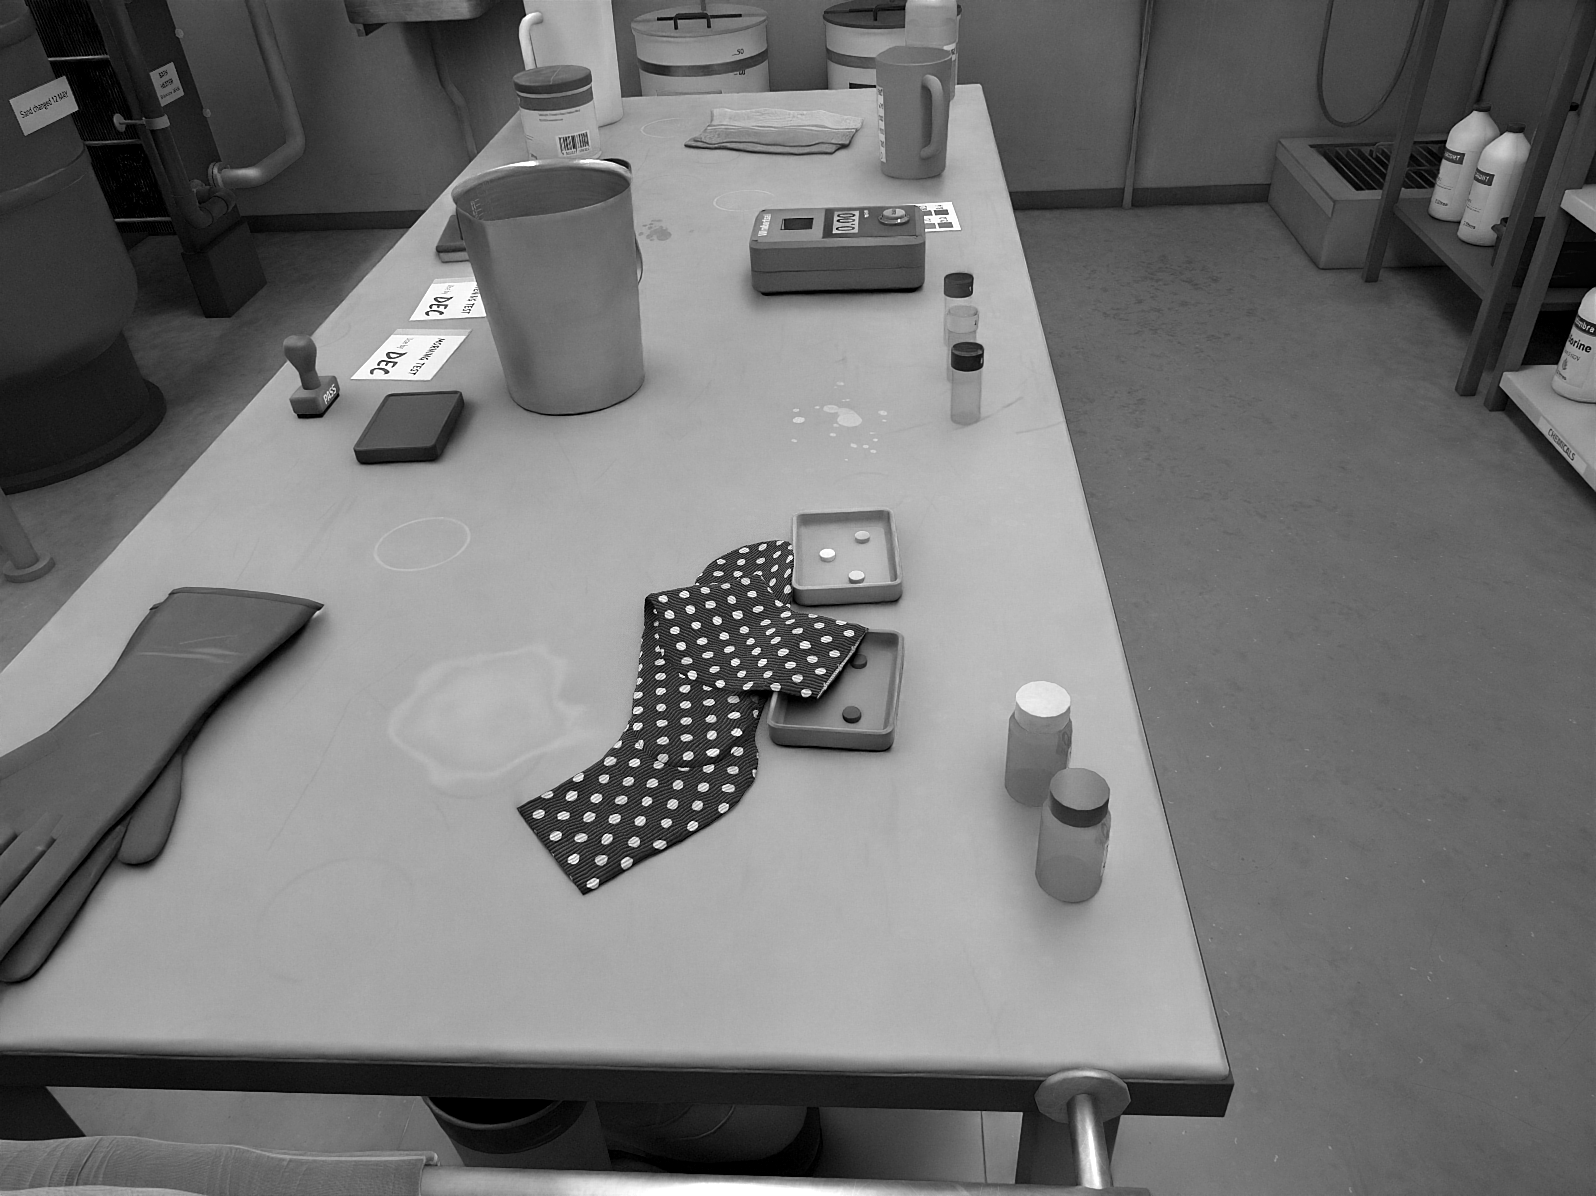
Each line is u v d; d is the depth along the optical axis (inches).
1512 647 78.62
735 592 29.00
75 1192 18.49
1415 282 126.86
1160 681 77.66
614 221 35.13
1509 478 95.11
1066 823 20.61
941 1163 45.57
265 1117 56.07
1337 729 73.28
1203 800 69.14
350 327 44.75
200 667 27.43
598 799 24.19
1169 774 70.94
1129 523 92.66
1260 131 143.89
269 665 28.49
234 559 32.30
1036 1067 19.18
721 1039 19.80
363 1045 20.07
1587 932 60.63
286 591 30.95
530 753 25.58
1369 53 137.94
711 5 134.26
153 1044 20.32
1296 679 77.15
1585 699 74.32
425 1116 48.19
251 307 137.65
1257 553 88.60
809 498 33.34
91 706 26.58
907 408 37.34
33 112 95.13
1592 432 92.67
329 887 22.86
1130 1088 19.21
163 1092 57.39
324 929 22.05
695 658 27.37
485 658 28.29
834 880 22.38
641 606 29.65
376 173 153.12
